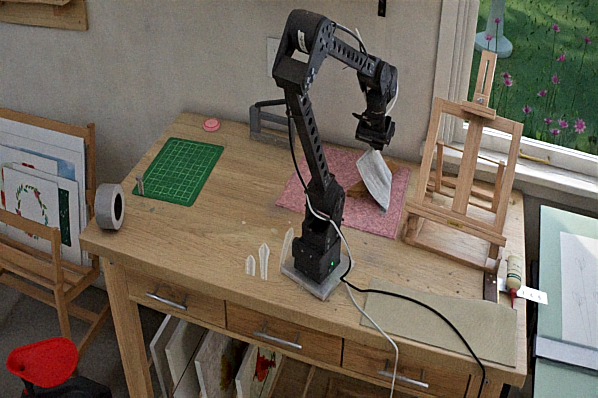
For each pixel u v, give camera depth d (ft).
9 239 7.897
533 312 5.217
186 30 6.385
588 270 4.884
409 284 4.745
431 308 4.474
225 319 5.086
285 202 5.529
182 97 6.814
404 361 4.552
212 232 5.210
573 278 4.855
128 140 7.427
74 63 7.183
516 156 4.802
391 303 4.548
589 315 4.625
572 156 5.534
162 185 5.720
